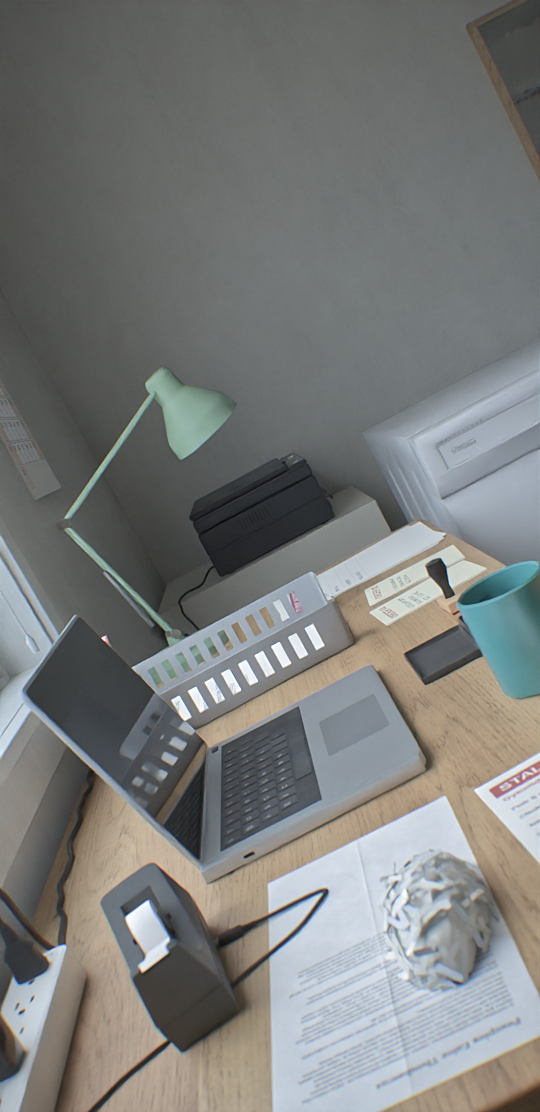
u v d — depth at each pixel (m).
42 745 1.241
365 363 2.981
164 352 2.945
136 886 0.727
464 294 2.963
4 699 1.400
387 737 0.889
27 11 2.771
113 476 2.996
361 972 0.596
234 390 2.974
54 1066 0.642
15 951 0.732
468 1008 0.517
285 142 2.867
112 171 2.855
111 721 0.909
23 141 2.828
